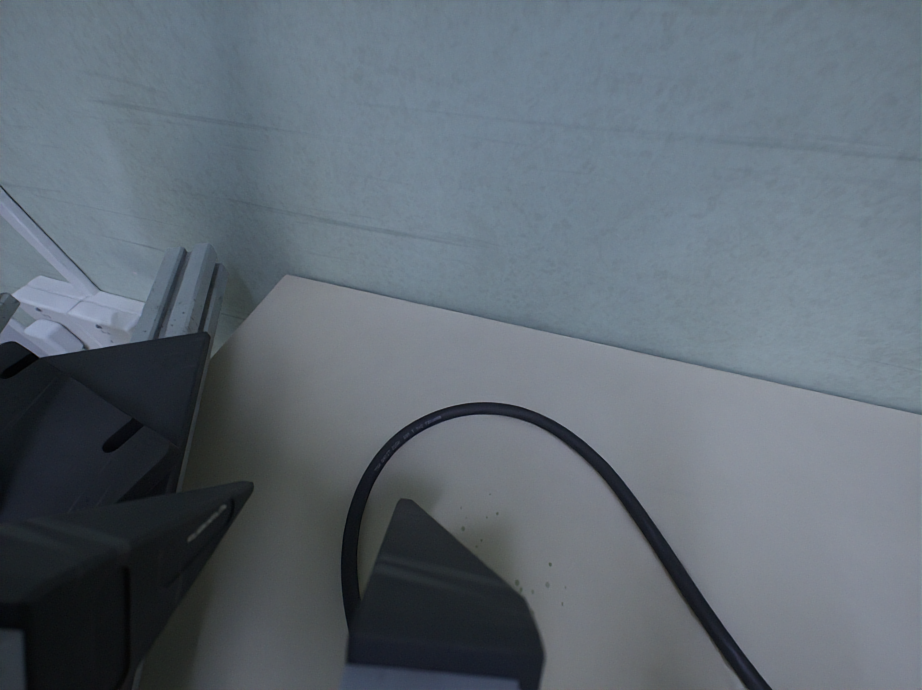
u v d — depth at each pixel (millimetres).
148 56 204
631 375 238
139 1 184
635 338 250
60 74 229
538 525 183
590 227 202
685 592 161
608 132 167
